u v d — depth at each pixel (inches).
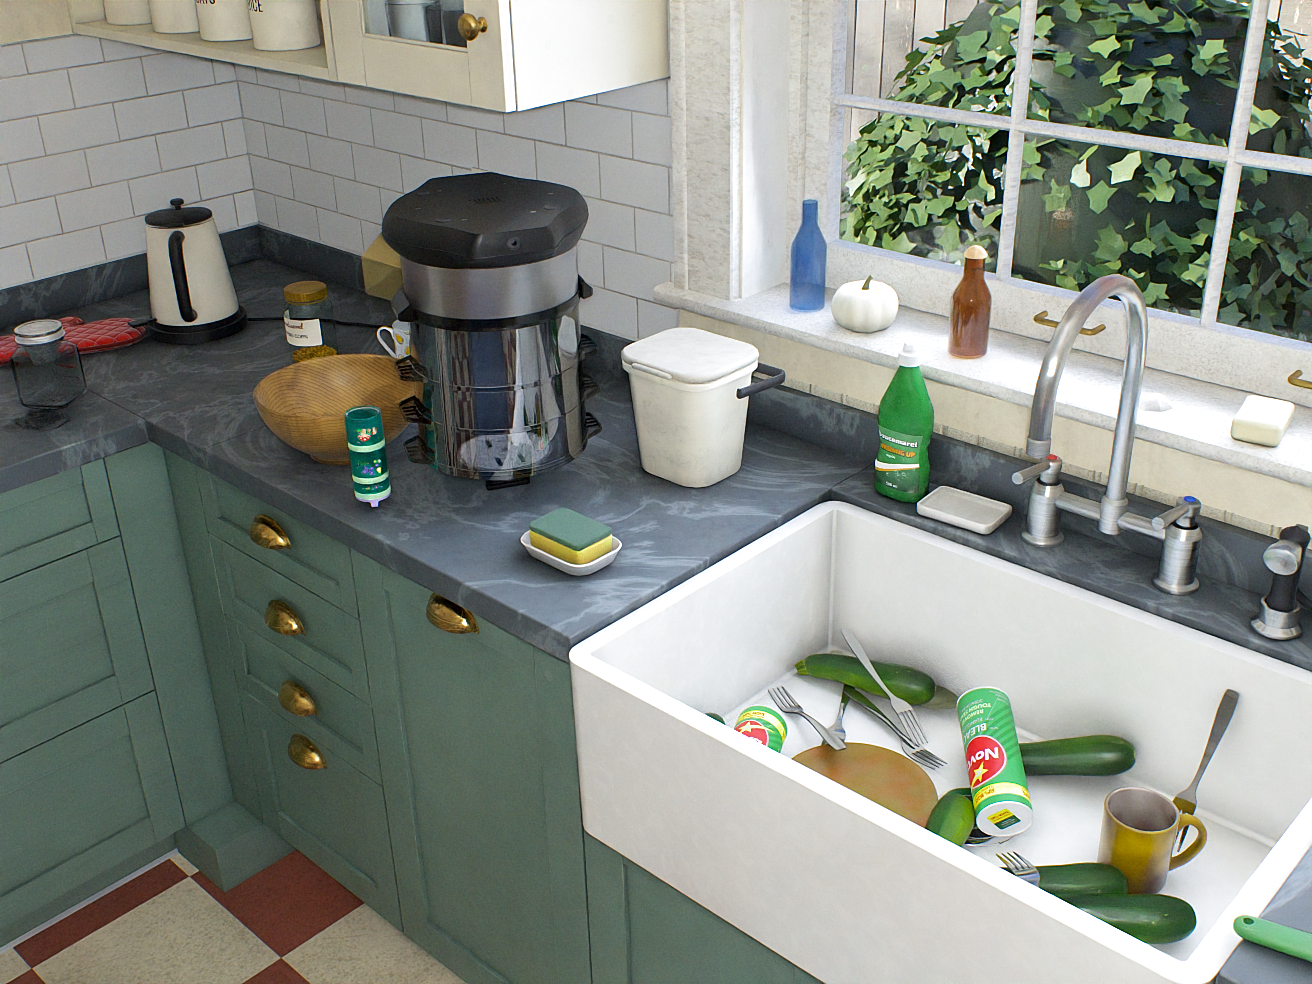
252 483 80.31
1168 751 65.94
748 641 72.90
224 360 96.38
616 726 62.08
